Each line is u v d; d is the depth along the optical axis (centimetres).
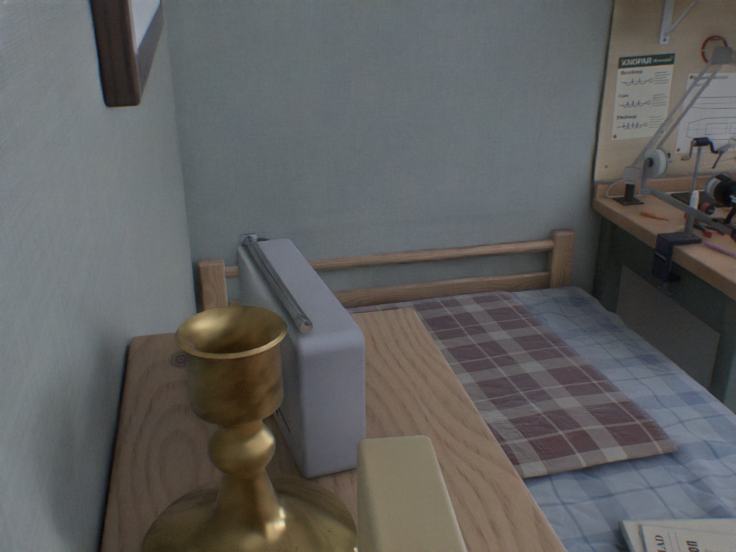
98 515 29.7
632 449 124.8
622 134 187.9
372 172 179.0
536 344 158.3
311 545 26.7
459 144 180.9
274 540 26.3
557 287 192.0
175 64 160.1
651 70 182.9
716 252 156.9
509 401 138.3
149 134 77.3
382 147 177.1
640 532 107.0
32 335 21.9
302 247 182.5
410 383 38.4
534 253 197.2
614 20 176.0
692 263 154.7
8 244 20.2
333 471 31.4
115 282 40.9
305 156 174.0
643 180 172.1
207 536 26.5
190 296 150.4
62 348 25.8
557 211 193.8
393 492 19.8
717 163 197.2
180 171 159.1
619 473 122.2
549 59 177.6
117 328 40.0
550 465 121.6
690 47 182.8
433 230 188.3
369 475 20.5
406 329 43.8
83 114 35.2
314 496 29.3
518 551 27.7
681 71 184.8
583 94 182.8
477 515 29.4
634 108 185.8
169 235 96.5
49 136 26.9
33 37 25.8
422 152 179.7
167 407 36.5
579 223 196.6
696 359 223.2
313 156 174.4
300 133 171.6
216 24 158.8
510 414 133.9
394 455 21.3
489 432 34.5
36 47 26.1
